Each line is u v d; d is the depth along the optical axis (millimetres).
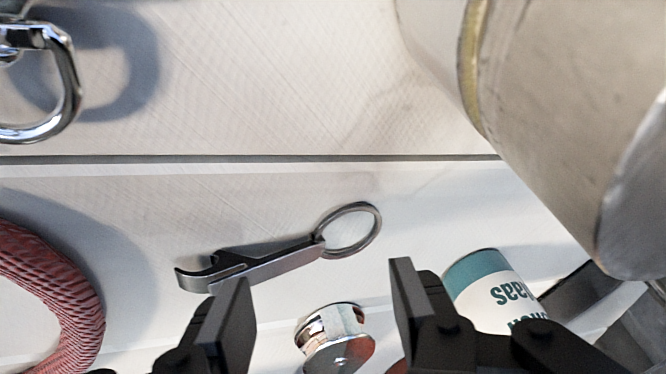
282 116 147
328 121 154
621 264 92
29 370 188
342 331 222
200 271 170
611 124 67
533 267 280
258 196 166
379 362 306
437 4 106
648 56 60
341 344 222
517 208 228
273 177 162
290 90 141
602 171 70
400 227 208
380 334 278
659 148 66
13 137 110
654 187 74
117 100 126
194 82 130
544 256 275
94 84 121
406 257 141
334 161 171
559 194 85
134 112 130
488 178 203
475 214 220
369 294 240
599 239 80
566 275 305
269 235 183
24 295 163
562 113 76
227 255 176
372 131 163
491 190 210
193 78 129
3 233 130
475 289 229
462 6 97
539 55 78
